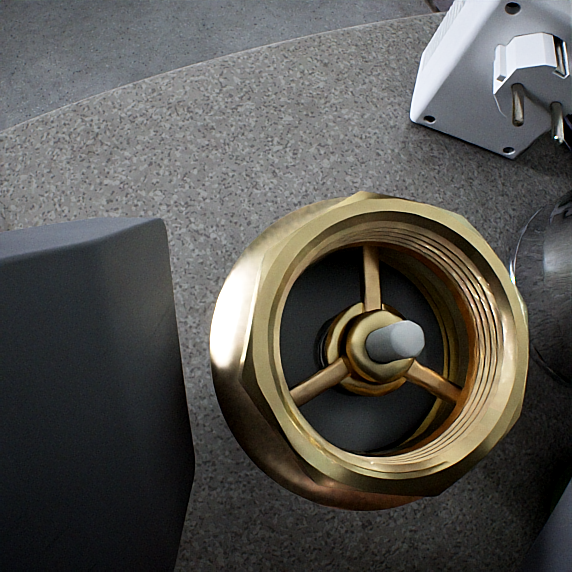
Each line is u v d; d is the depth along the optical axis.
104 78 1.198
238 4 1.318
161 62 1.233
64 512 0.054
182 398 0.092
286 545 0.180
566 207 0.190
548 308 0.190
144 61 1.227
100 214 0.201
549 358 0.203
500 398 0.085
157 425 0.077
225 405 0.093
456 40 0.182
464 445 0.082
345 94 0.233
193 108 0.219
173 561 0.084
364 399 0.111
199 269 0.201
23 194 0.197
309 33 1.325
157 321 0.076
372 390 0.099
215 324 0.096
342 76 0.235
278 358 0.082
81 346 0.054
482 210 0.229
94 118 0.211
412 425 0.111
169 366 0.083
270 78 0.229
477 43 0.172
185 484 0.094
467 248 0.091
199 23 1.282
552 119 0.164
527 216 0.232
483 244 0.091
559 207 0.198
